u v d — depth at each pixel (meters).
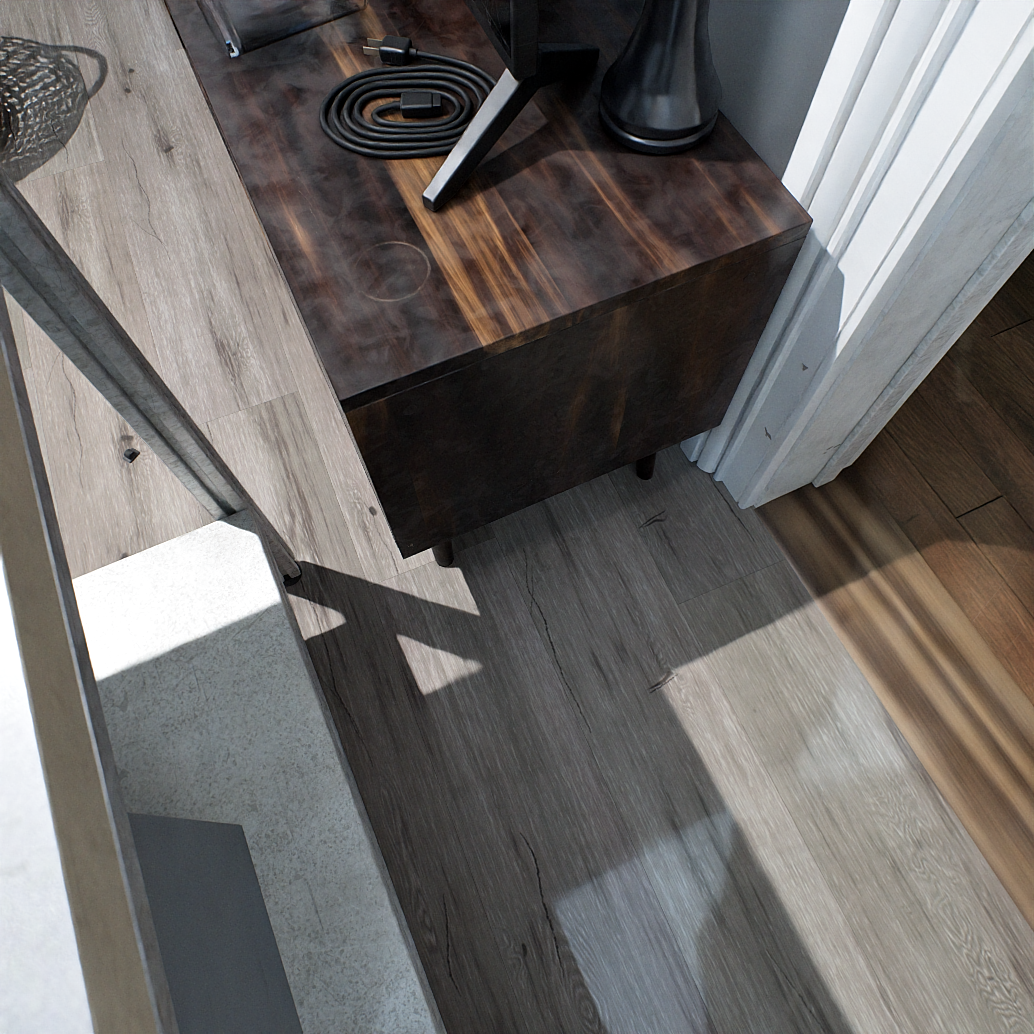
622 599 0.991
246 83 0.699
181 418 0.648
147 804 0.675
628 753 0.909
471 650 0.965
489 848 0.867
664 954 0.821
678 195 0.633
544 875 0.855
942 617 0.971
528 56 0.589
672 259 0.604
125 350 0.552
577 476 0.859
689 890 0.847
